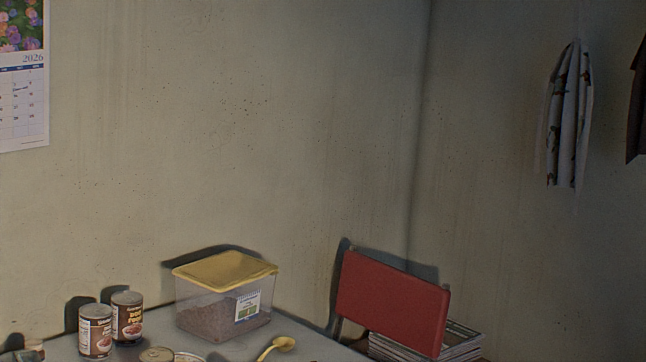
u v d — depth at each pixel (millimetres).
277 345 2726
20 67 2535
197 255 3052
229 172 3057
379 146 3459
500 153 3357
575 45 3037
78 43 2628
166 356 2450
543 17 3179
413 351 3282
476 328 3525
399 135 3512
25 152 2603
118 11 2682
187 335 2798
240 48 2974
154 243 2938
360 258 3167
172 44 2817
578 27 3104
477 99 3387
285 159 3193
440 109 3494
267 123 3109
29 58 2545
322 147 3285
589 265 3195
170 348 2725
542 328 3345
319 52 3180
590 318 3220
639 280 3088
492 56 3324
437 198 3557
